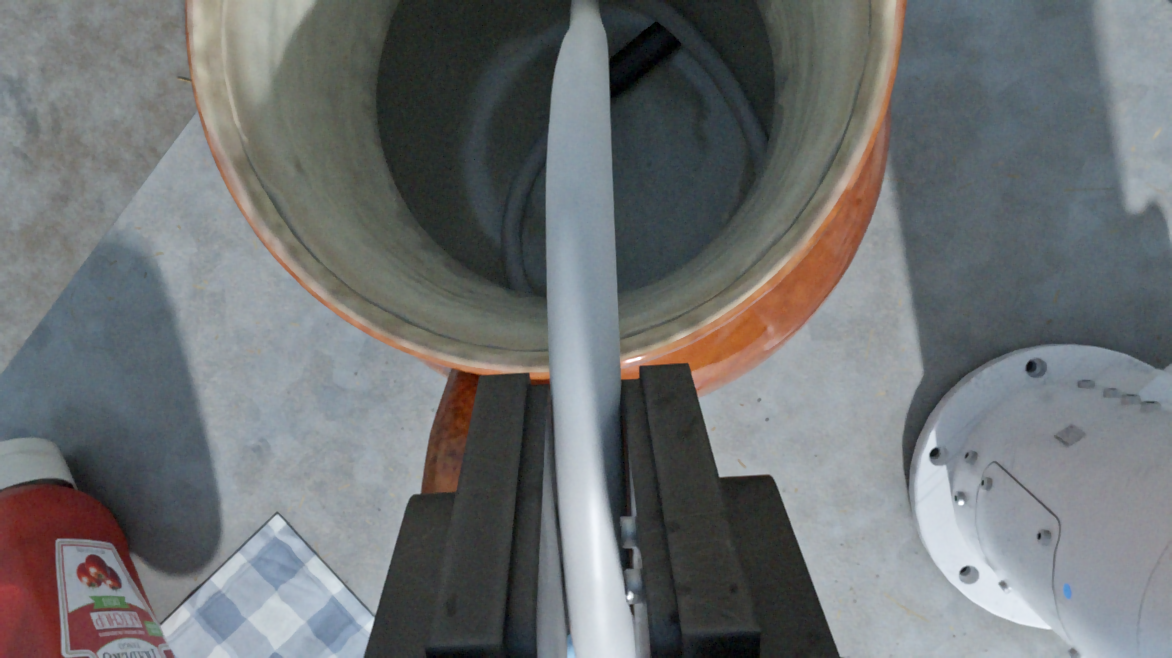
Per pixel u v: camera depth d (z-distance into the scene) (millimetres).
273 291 405
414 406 403
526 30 321
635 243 328
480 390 85
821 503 388
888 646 391
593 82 102
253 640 422
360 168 193
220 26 148
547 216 90
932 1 362
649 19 317
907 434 381
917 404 379
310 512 413
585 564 88
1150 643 222
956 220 370
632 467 73
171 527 422
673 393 82
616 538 87
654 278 327
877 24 133
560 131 94
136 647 369
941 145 368
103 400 419
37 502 370
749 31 303
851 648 393
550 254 87
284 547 416
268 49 158
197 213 405
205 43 145
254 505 416
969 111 365
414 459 405
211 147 145
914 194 371
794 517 390
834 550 389
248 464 414
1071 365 361
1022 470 312
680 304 148
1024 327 371
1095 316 368
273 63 160
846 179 135
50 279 1464
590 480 84
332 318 403
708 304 142
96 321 415
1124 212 363
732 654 55
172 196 405
